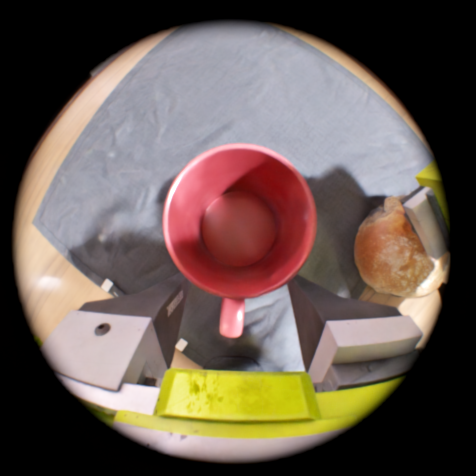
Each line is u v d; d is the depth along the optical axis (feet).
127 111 0.644
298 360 0.621
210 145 0.636
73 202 0.660
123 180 0.651
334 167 0.623
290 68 0.618
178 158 0.642
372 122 0.612
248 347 0.624
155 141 0.643
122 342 0.198
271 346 0.620
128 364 0.175
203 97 0.633
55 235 0.667
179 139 0.640
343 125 0.617
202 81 0.631
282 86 0.621
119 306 0.259
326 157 0.623
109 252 0.657
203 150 0.638
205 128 0.635
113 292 0.641
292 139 0.626
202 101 0.633
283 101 0.623
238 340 0.624
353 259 0.629
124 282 0.642
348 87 0.612
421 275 0.437
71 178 0.658
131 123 0.644
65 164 0.658
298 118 0.623
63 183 0.660
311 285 0.337
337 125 0.618
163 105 0.638
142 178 0.648
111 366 0.171
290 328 0.642
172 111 0.638
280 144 0.628
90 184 0.656
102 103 0.646
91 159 0.653
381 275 0.501
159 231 0.650
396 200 0.518
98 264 0.661
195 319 0.629
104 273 0.659
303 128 0.623
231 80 0.627
